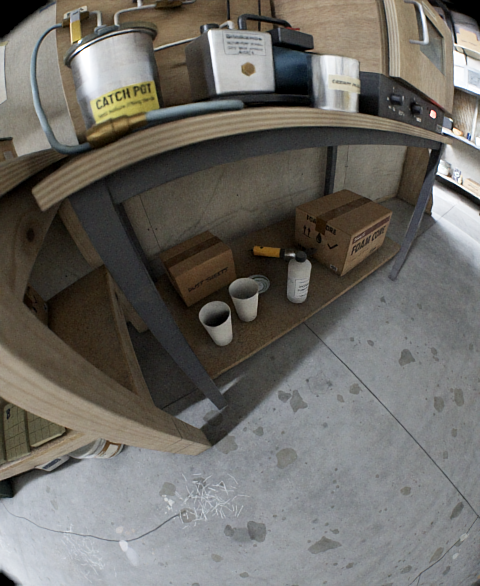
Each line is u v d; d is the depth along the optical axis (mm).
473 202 1934
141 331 977
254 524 474
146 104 190
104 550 337
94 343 462
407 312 927
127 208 697
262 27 246
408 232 840
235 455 637
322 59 172
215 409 747
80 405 183
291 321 727
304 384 780
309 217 799
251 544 423
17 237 173
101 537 379
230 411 740
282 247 979
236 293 716
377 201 1640
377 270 1122
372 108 292
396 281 1060
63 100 296
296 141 251
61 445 307
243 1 160
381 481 507
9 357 102
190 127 151
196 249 771
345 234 700
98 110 163
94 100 149
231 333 675
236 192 921
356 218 751
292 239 1014
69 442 322
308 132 249
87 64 102
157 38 192
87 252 608
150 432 319
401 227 1403
